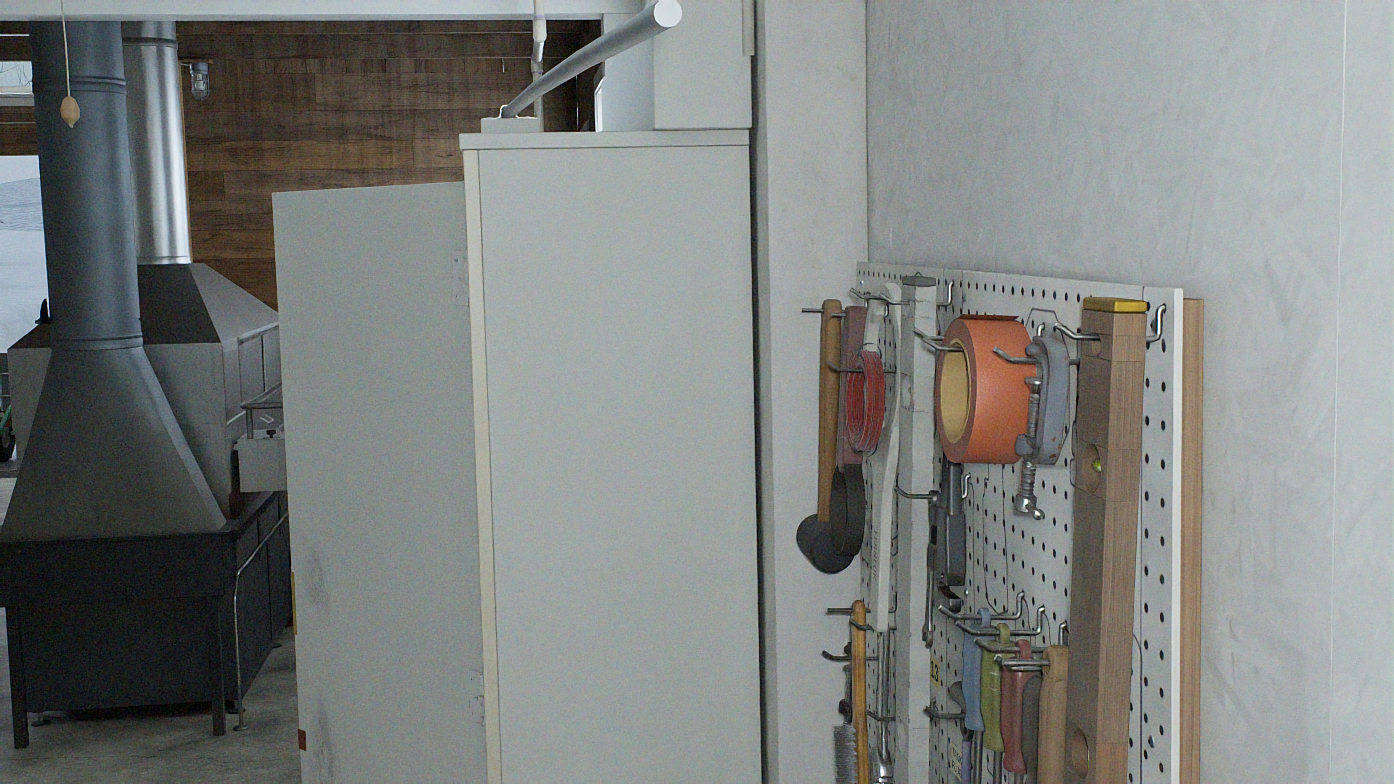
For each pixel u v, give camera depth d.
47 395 5.511
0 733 5.875
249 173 10.087
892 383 1.725
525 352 1.979
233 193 10.087
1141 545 1.044
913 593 1.470
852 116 1.908
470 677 2.108
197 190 10.059
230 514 5.981
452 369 2.076
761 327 1.990
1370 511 0.809
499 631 2.012
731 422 2.020
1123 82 1.111
